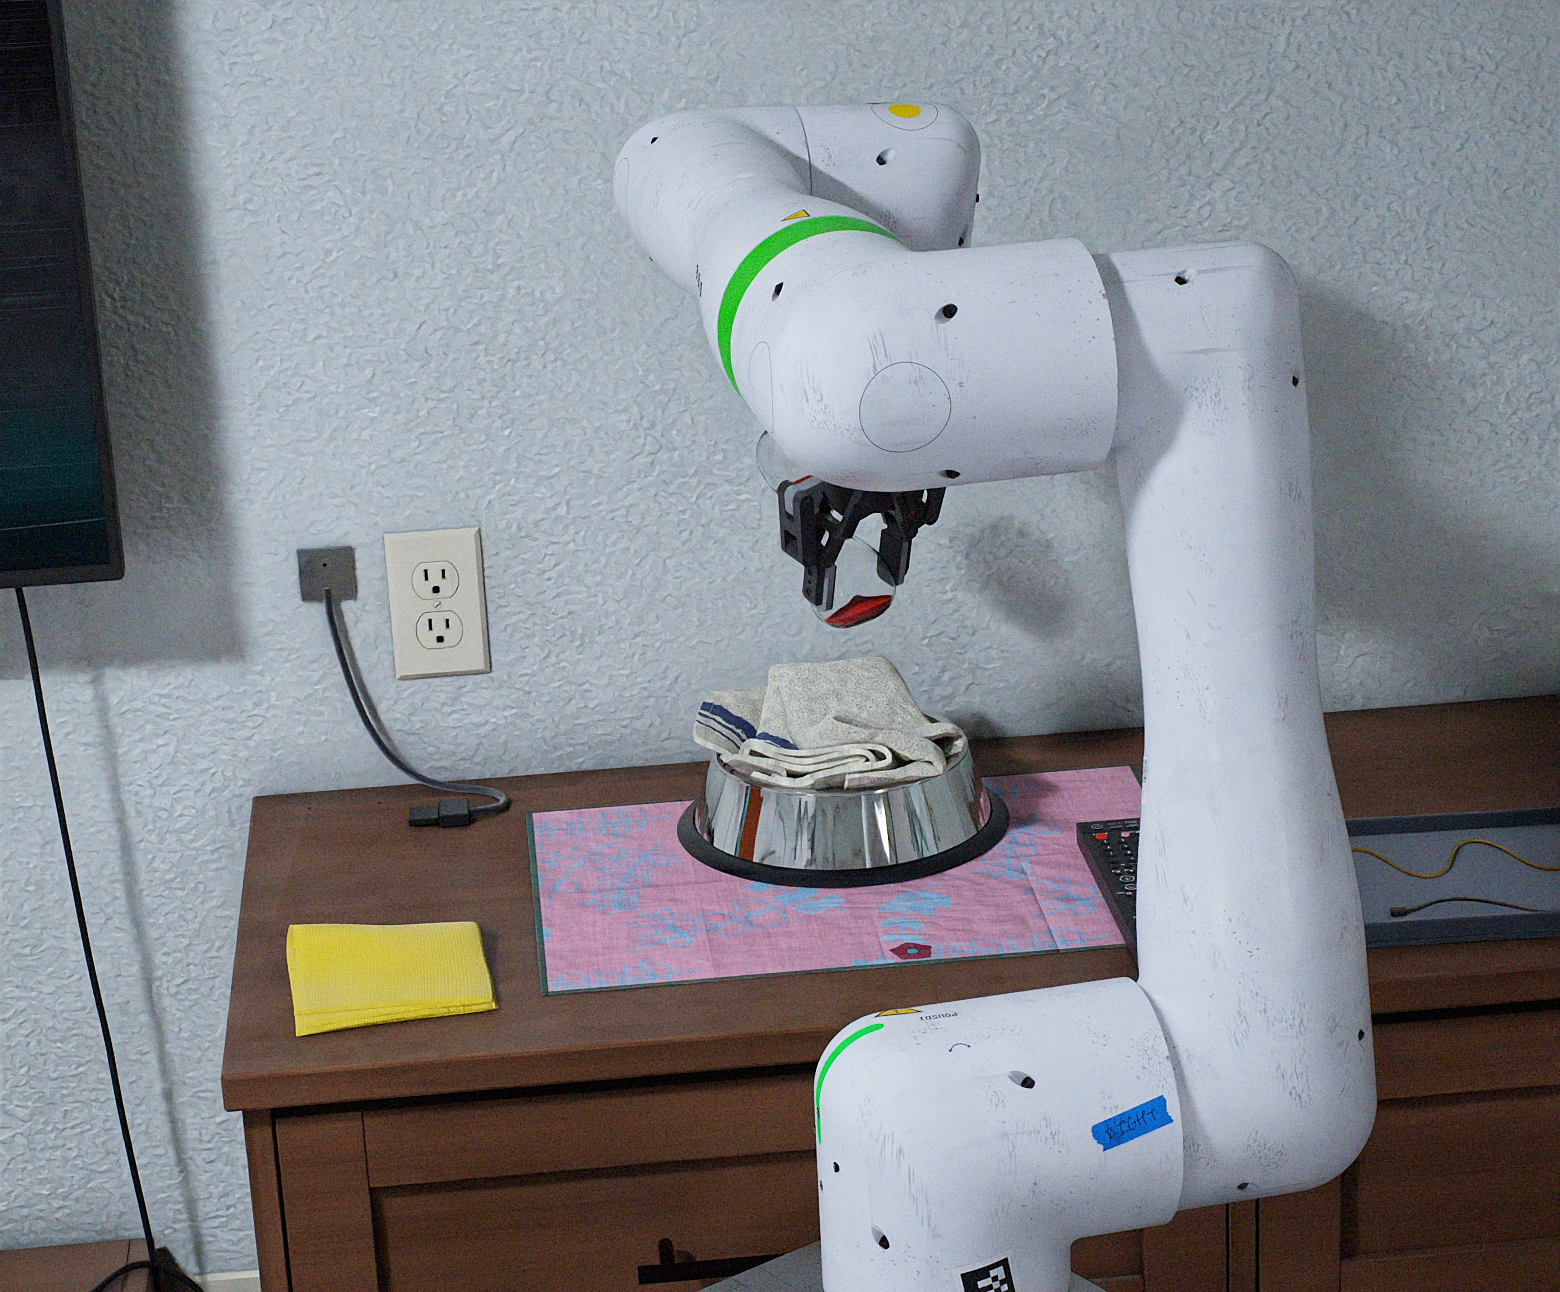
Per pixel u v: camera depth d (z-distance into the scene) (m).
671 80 2.480
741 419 2.566
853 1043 1.848
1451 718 2.656
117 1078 2.627
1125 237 2.550
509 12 2.453
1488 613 2.674
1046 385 1.787
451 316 2.520
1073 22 2.495
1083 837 2.412
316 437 2.540
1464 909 2.308
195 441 2.532
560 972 2.289
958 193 2.215
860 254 1.822
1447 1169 2.297
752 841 2.429
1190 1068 1.851
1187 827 1.858
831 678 2.513
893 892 2.389
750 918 2.358
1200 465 1.825
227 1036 2.224
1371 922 2.264
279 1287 2.233
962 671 2.648
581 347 2.537
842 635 2.629
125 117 2.451
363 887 2.443
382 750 2.602
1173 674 1.857
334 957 2.296
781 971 2.275
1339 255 2.570
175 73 2.445
